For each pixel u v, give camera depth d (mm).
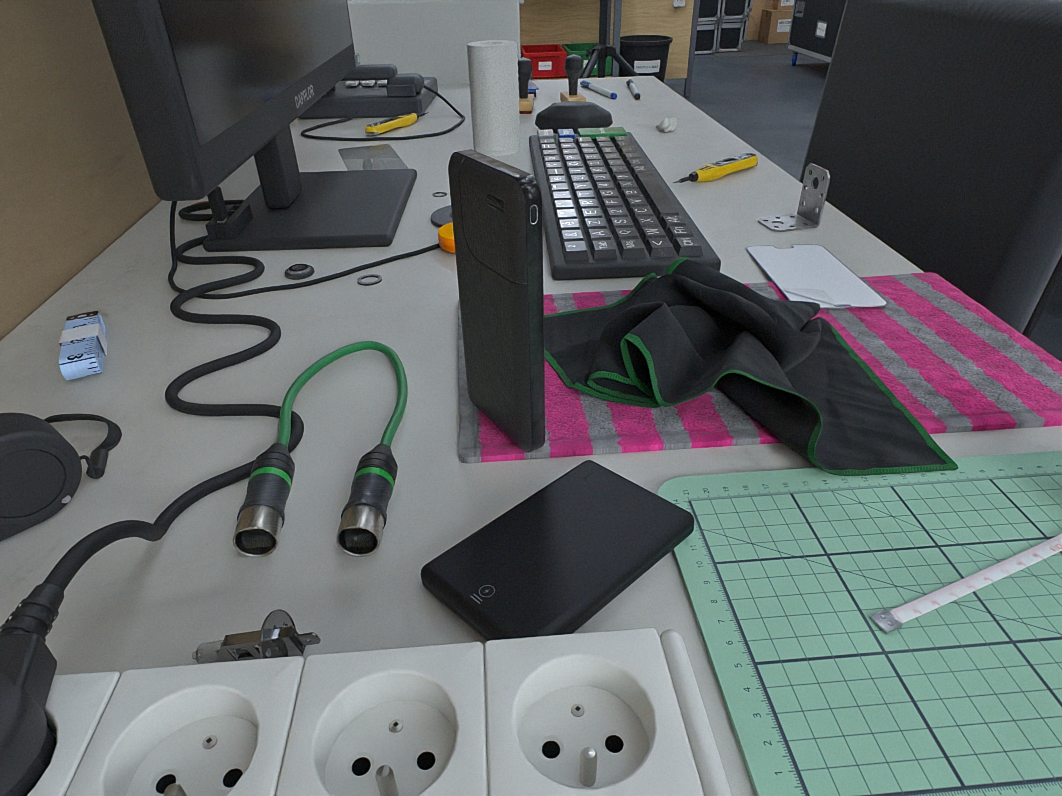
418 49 1358
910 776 221
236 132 487
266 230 632
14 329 505
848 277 533
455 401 413
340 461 368
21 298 536
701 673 257
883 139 725
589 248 573
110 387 435
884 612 272
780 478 343
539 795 178
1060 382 404
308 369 424
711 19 6378
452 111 1106
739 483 340
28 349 480
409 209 709
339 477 357
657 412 391
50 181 582
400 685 214
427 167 838
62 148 602
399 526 326
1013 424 375
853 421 377
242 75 501
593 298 515
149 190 755
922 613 273
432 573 285
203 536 323
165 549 317
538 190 284
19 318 533
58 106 600
